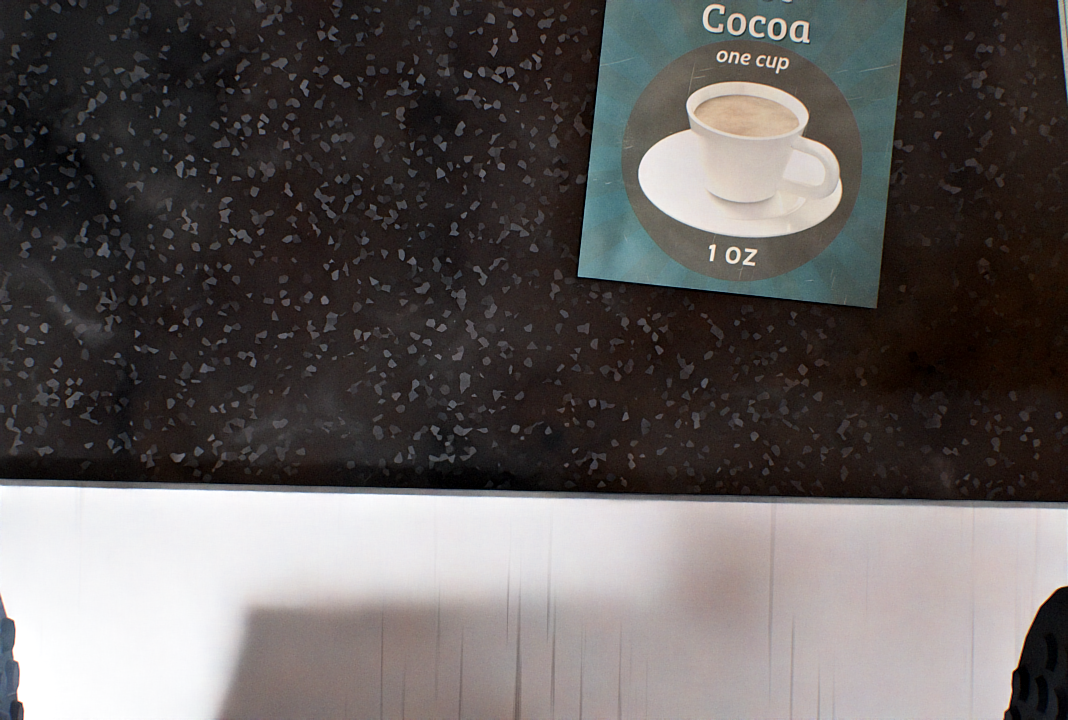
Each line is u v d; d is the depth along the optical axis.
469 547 0.511
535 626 0.512
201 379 0.520
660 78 0.519
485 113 0.524
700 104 0.518
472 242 0.524
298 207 0.522
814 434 0.527
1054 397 0.530
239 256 0.521
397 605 0.510
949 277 0.529
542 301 0.524
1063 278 0.530
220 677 0.508
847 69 0.521
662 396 0.525
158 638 0.507
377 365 0.522
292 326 0.521
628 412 0.525
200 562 0.508
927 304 0.529
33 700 0.506
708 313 0.526
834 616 0.515
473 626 0.511
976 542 0.517
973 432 0.529
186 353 0.520
